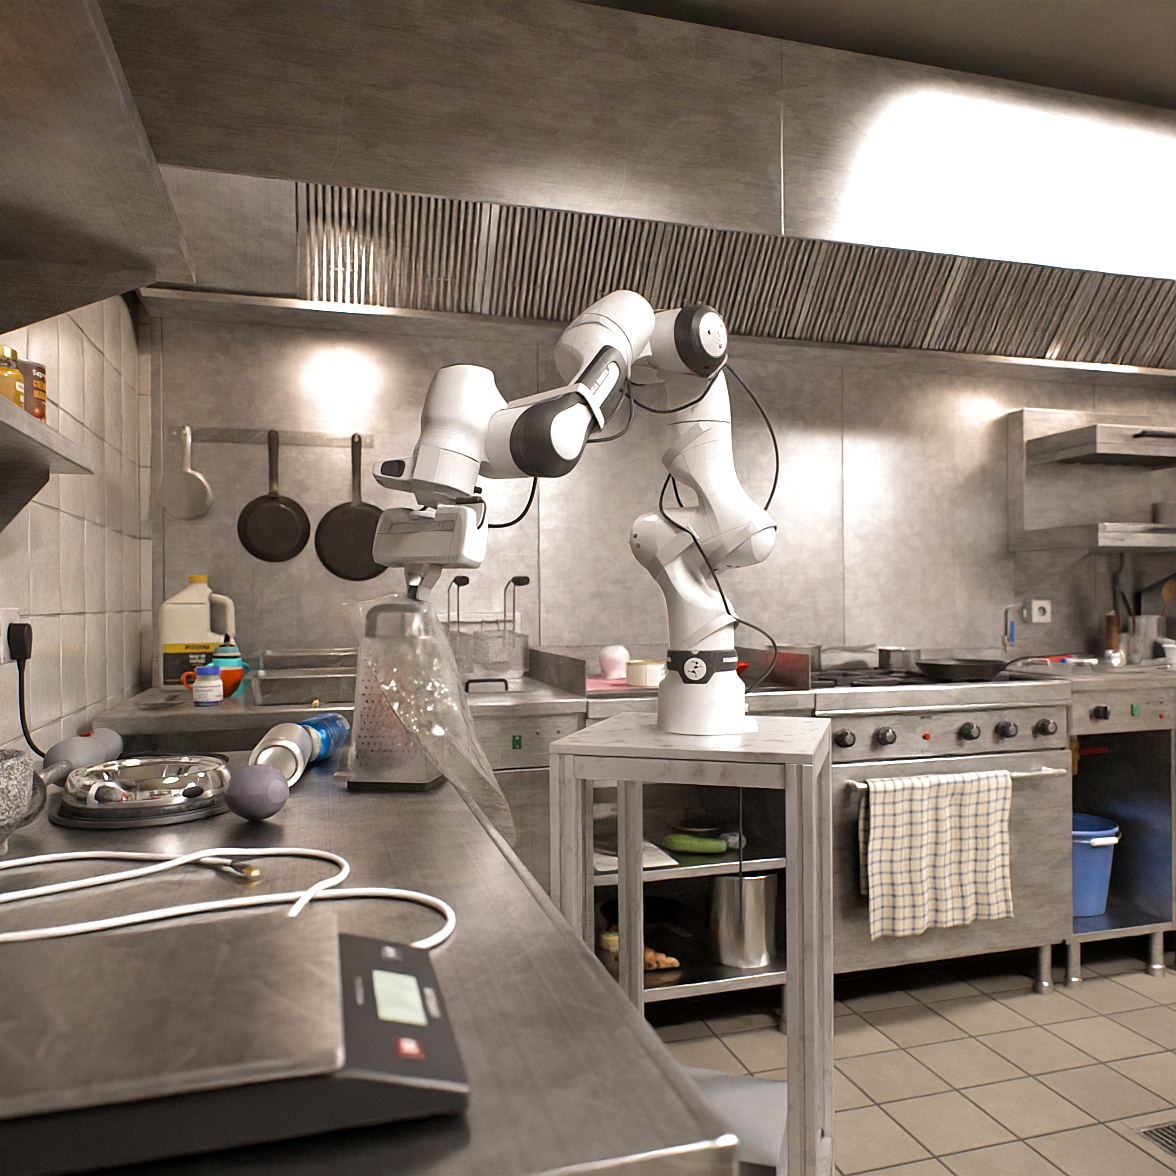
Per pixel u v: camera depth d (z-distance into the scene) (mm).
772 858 2425
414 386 2832
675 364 1488
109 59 847
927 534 3343
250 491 2700
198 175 2348
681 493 3076
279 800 988
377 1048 435
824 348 3022
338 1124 405
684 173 2008
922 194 2176
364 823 986
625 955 1828
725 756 1388
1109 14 2139
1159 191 2375
